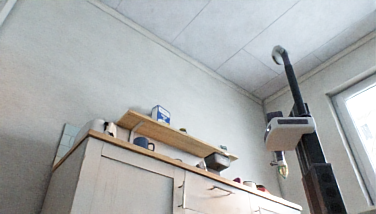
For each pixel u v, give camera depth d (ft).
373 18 8.770
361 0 8.294
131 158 4.473
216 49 9.639
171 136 7.021
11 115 5.225
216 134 8.862
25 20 6.409
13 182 4.734
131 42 8.385
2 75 5.478
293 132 5.592
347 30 9.096
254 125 10.608
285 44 9.509
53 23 6.873
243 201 5.676
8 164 4.814
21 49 5.997
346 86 9.456
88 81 6.702
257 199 5.989
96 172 3.994
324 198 4.860
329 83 9.737
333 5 8.400
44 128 5.497
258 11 8.529
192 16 8.637
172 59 9.297
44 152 5.281
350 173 8.078
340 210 4.737
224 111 9.779
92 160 4.042
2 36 5.872
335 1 8.301
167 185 4.701
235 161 8.814
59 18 7.069
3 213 4.458
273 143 5.912
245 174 8.819
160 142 7.210
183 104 8.537
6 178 4.699
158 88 8.162
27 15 6.509
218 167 6.515
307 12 8.573
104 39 7.723
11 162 4.856
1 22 5.862
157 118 6.993
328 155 8.786
